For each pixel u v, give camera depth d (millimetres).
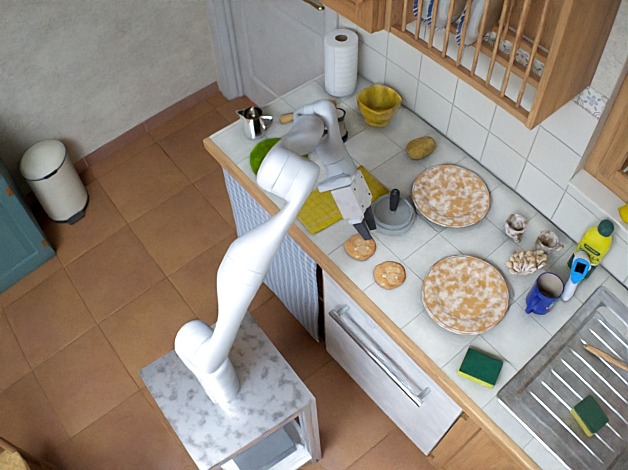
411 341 1460
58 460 2103
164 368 1470
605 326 1469
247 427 1382
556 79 1071
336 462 2132
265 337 1521
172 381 1449
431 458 1969
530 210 1689
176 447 2162
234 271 1111
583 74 1171
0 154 2505
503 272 1571
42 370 2335
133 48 2675
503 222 1666
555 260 1589
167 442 2173
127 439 2174
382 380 1913
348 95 1970
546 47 1296
